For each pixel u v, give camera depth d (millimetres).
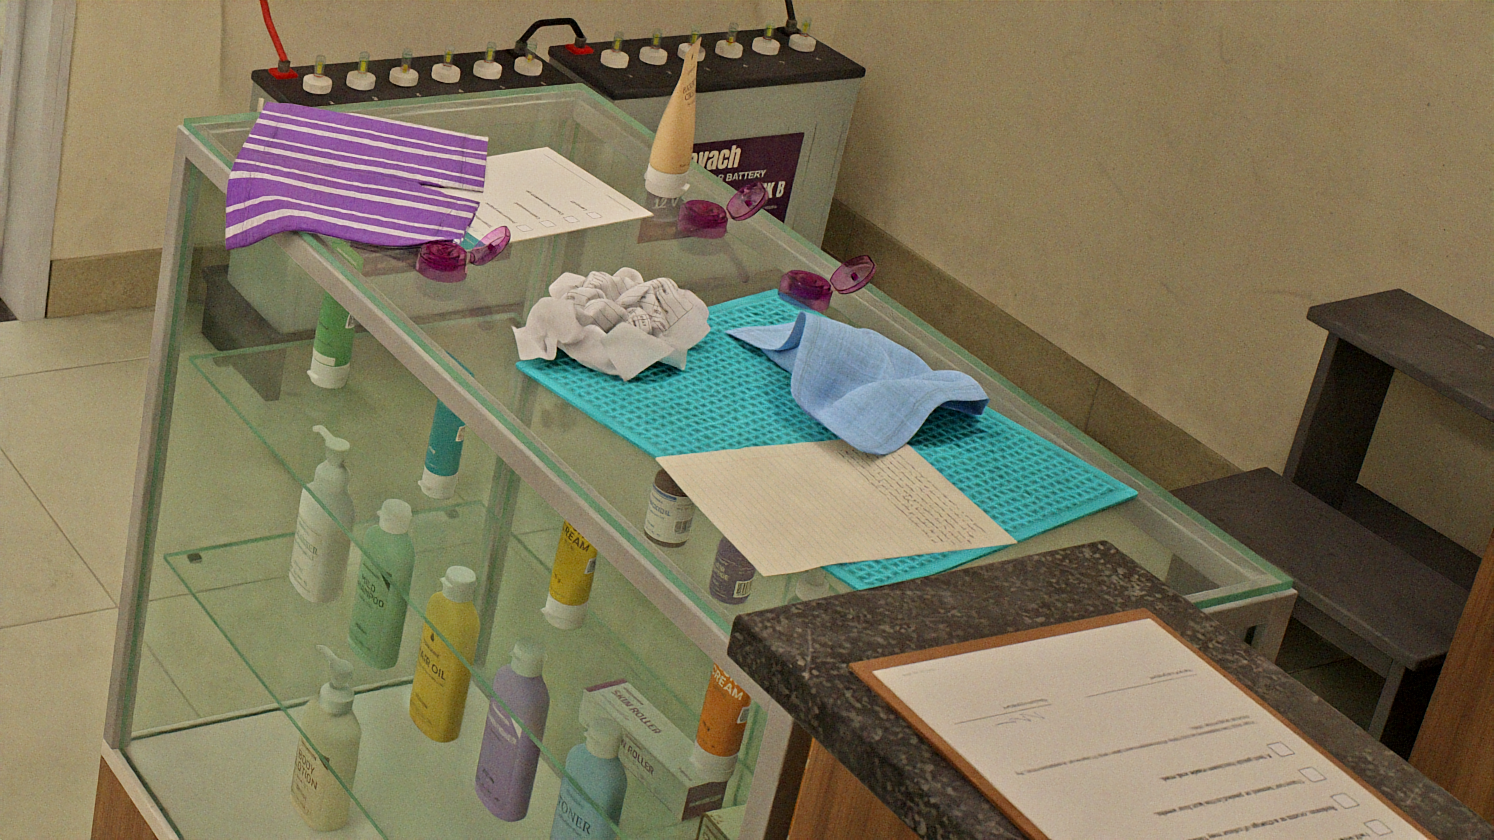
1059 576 1581
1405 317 3406
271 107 2360
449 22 4169
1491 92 3393
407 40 4146
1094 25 4005
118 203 4027
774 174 4178
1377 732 3188
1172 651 1509
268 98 3836
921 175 4381
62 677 3185
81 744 3066
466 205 2203
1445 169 3464
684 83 2232
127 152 3996
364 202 2189
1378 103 3551
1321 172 3645
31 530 3483
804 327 1966
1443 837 1378
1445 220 3470
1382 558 3314
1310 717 1469
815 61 4175
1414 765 3069
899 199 4435
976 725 1418
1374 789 1406
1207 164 3827
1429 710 3044
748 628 1492
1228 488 3441
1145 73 3921
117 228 4046
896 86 4420
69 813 2947
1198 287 3860
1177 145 3875
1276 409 3748
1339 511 3571
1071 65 4055
